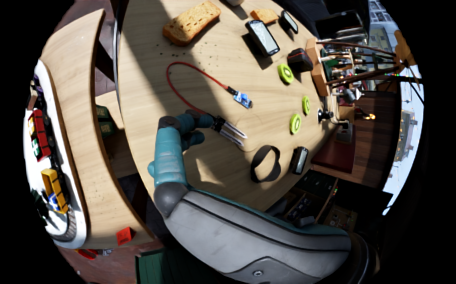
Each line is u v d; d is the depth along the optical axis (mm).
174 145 51
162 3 85
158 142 50
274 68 209
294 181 318
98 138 146
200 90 143
